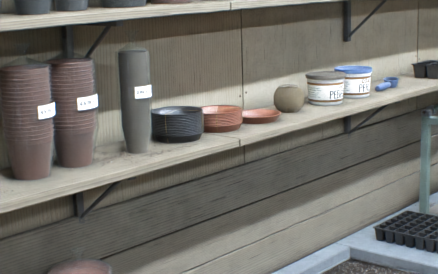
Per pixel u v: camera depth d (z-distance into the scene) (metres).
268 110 2.591
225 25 2.585
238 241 2.724
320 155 3.043
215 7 2.169
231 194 2.668
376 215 3.421
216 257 2.647
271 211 2.847
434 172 3.799
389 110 3.449
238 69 2.658
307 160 2.981
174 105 2.449
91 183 1.882
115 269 2.308
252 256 2.793
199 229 2.566
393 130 3.450
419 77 3.366
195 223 2.553
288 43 2.850
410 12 3.498
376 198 3.404
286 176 2.892
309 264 2.962
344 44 3.125
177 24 2.420
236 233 2.711
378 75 3.347
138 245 2.372
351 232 3.279
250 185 2.740
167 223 2.451
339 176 3.162
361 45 3.220
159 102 2.400
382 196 3.441
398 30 3.434
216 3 2.172
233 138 2.281
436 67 3.303
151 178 2.409
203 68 2.529
